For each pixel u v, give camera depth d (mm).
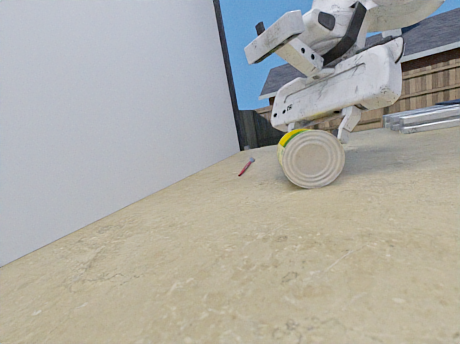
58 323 153
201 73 762
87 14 406
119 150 440
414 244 155
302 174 315
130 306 154
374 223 192
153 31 563
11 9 306
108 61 436
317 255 166
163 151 554
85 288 188
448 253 140
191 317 134
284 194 315
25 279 227
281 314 122
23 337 147
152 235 270
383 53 291
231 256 189
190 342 117
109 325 141
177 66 641
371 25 374
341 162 302
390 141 522
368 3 350
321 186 311
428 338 95
